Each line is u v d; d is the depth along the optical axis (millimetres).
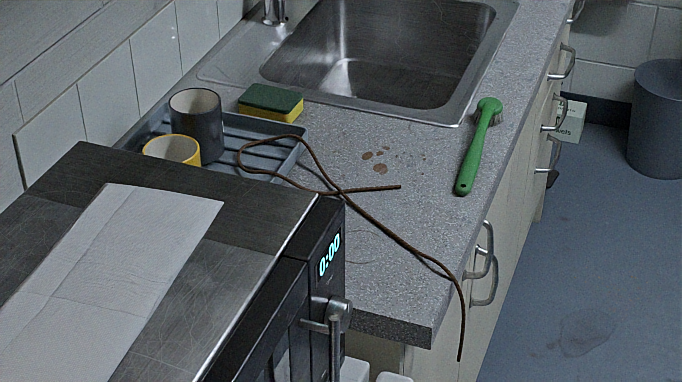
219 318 938
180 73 1743
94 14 1457
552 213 2917
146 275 983
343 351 1208
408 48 2112
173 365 889
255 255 1014
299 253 1019
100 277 981
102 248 1018
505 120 1644
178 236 1033
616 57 3164
